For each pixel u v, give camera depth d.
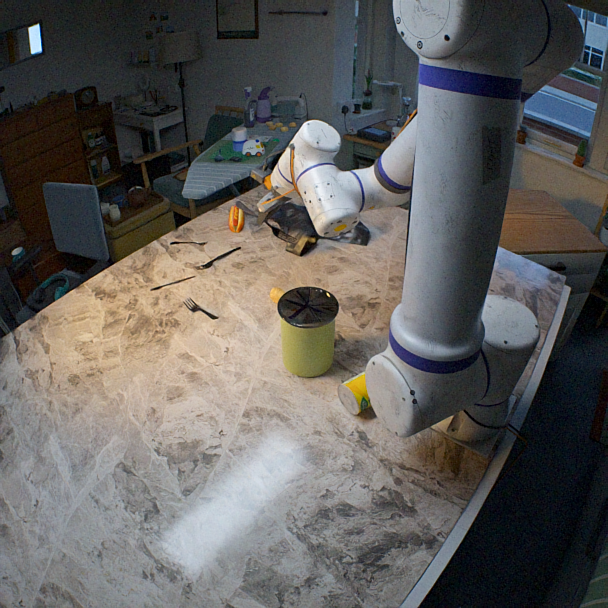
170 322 1.156
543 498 1.545
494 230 0.510
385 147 2.597
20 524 0.649
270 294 1.207
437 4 0.345
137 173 3.023
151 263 1.373
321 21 2.213
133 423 0.894
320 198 0.875
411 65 2.795
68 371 0.998
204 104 3.281
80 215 1.752
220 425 0.907
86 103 3.271
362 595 0.620
